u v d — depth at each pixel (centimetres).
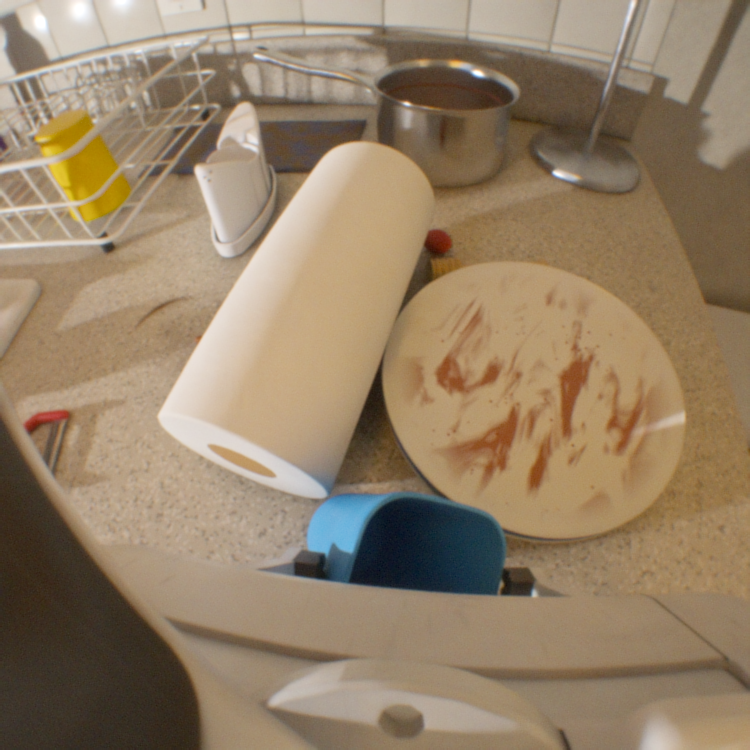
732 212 54.8
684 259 36.5
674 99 44.0
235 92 54.7
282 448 18.0
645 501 21.3
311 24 46.6
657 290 34.2
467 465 24.1
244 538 24.3
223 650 7.6
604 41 40.9
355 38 46.1
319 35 47.0
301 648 7.7
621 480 22.9
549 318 30.1
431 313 29.8
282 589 10.3
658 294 33.9
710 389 28.5
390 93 43.5
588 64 42.5
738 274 64.2
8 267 39.7
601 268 35.6
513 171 44.2
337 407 20.5
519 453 24.8
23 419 29.0
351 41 46.4
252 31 48.2
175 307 34.5
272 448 17.8
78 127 32.0
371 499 15.9
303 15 45.7
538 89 47.1
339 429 20.7
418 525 20.8
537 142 45.9
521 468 24.1
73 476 26.5
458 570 17.3
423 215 28.2
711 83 40.4
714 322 65.3
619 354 28.0
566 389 27.0
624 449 24.2
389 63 48.3
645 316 32.5
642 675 6.6
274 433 18.0
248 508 25.3
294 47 48.0
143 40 49.6
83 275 37.7
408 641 8.2
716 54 37.2
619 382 26.9
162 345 32.4
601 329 29.1
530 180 43.2
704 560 21.8
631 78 42.2
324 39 46.7
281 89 53.6
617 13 37.5
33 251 40.8
